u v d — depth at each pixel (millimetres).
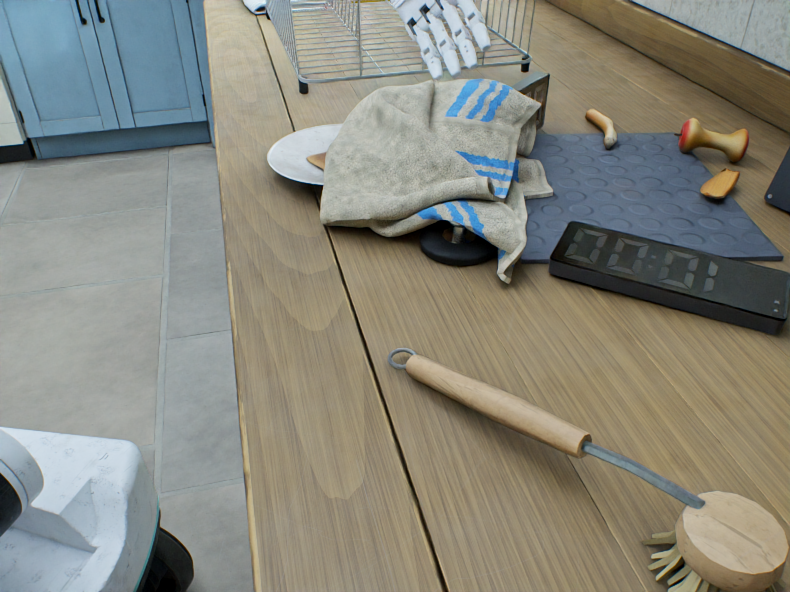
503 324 487
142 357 1876
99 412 1708
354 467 384
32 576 1016
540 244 565
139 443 1624
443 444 397
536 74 725
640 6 998
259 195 650
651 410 417
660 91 869
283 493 370
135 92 2803
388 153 600
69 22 2603
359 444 397
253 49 1034
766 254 549
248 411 420
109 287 2148
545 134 750
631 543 343
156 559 1236
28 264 2260
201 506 1476
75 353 1891
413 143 590
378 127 621
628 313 496
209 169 2832
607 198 629
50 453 1106
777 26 758
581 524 352
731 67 822
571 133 763
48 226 2461
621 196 632
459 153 606
